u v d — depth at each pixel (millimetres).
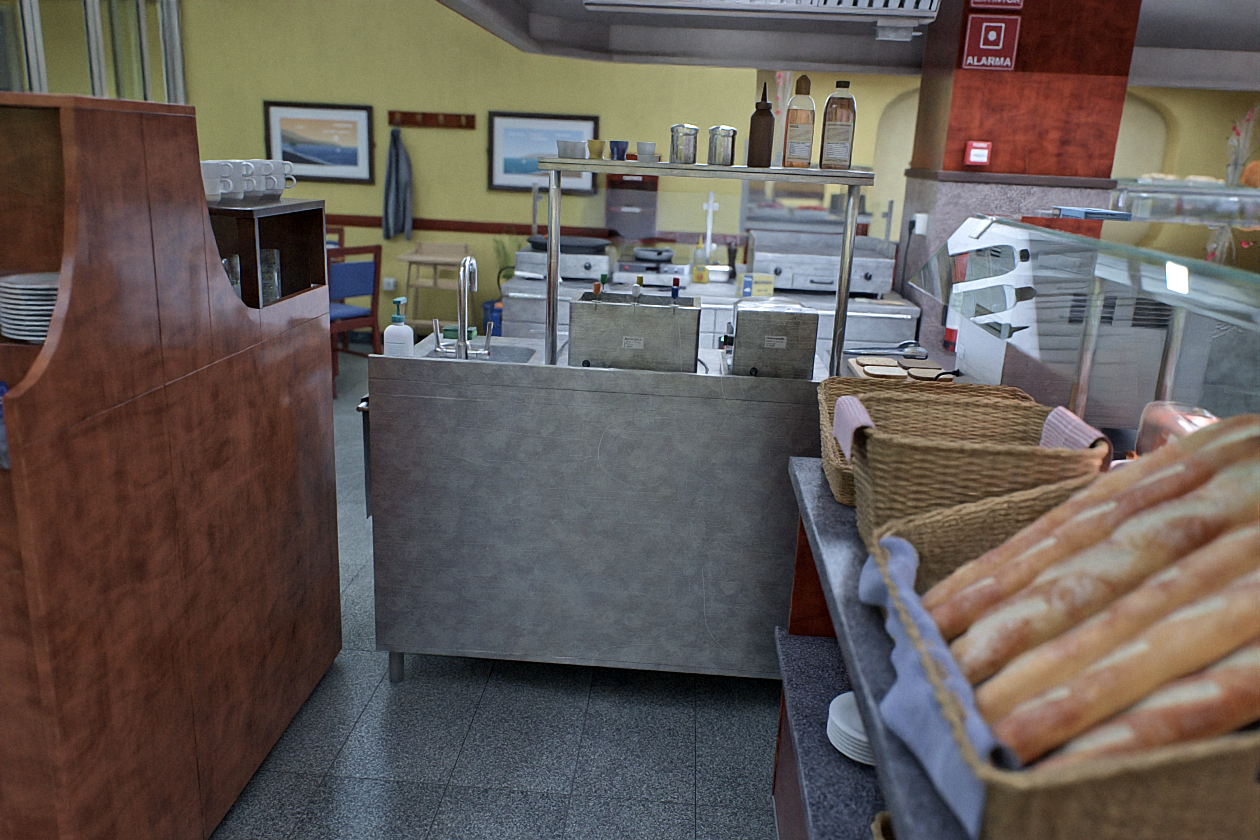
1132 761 833
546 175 6871
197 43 6785
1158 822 868
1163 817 864
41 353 1475
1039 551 1194
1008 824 882
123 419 1673
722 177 2341
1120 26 3865
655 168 2345
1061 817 874
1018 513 1405
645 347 2516
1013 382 2093
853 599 1447
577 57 4550
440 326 7141
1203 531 1066
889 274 4327
